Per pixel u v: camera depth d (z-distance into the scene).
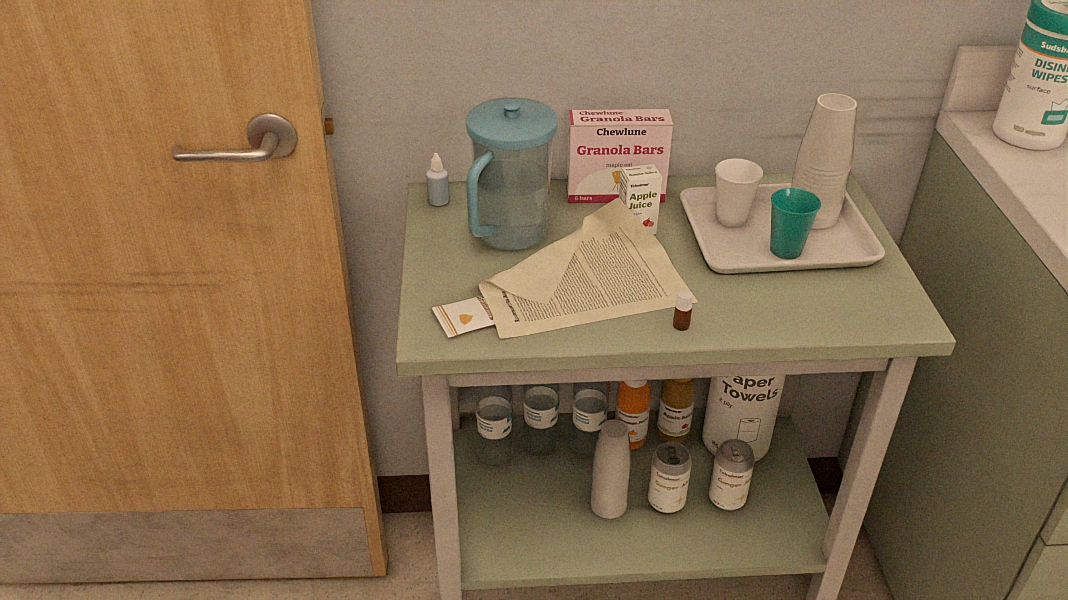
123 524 1.782
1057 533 1.269
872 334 1.263
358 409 1.618
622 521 1.651
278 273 1.439
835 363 1.314
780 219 1.343
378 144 1.516
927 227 1.586
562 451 1.775
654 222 1.399
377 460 1.959
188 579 1.891
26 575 1.867
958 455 1.508
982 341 1.424
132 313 1.479
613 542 1.616
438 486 1.404
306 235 1.399
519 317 1.278
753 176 1.434
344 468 1.707
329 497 1.753
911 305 1.311
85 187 1.339
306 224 1.387
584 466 1.747
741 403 1.660
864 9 1.428
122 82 1.244
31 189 1.339
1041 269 1.268
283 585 1.900
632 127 1.425
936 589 1.598
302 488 1.736
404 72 1.444
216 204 1.362
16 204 1.353
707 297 1.321
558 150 1.543
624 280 1.349
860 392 1.892
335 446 1.672
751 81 1.489
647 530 1.636
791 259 1.385
